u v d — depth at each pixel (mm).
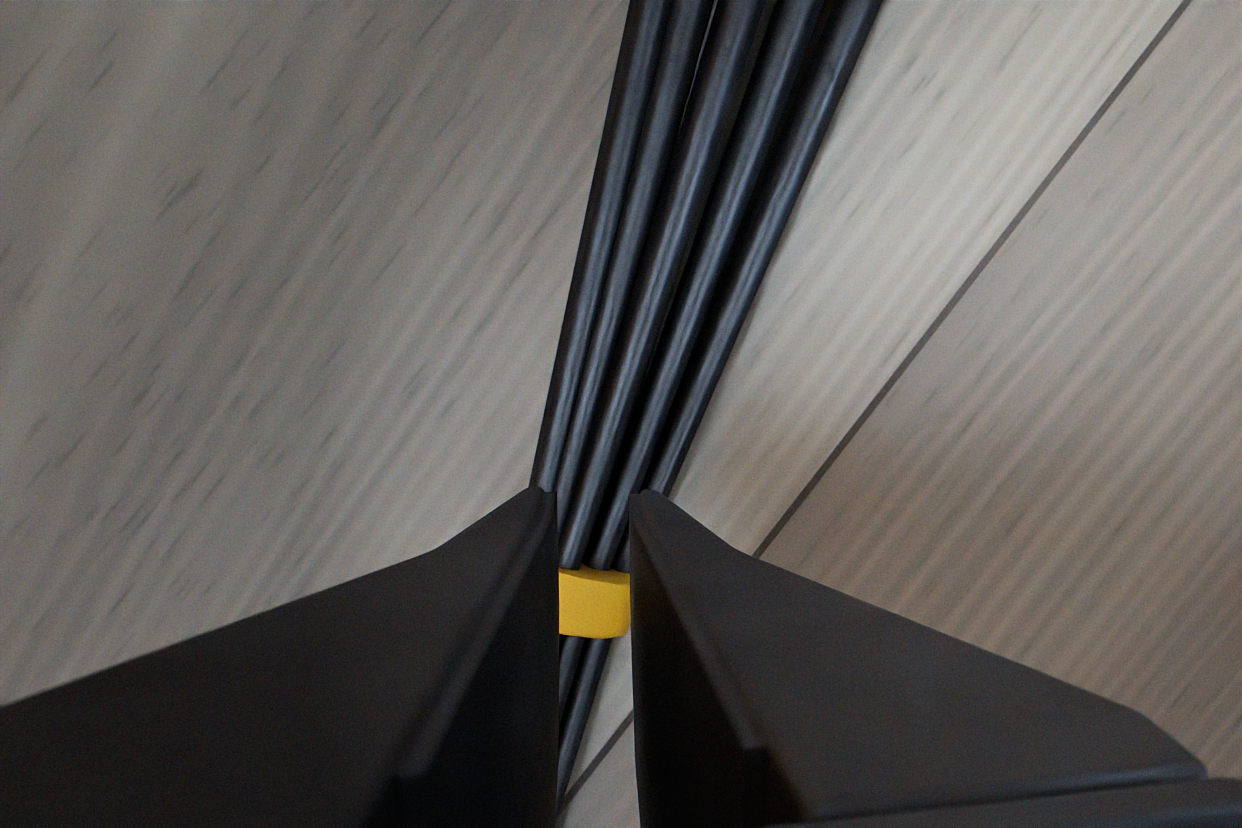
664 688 83
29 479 141
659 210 141
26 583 143
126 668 55
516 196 149
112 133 138
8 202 137
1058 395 168
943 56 158
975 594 169
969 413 165
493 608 72
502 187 148
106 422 142
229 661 57
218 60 140
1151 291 169
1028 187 163
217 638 60
